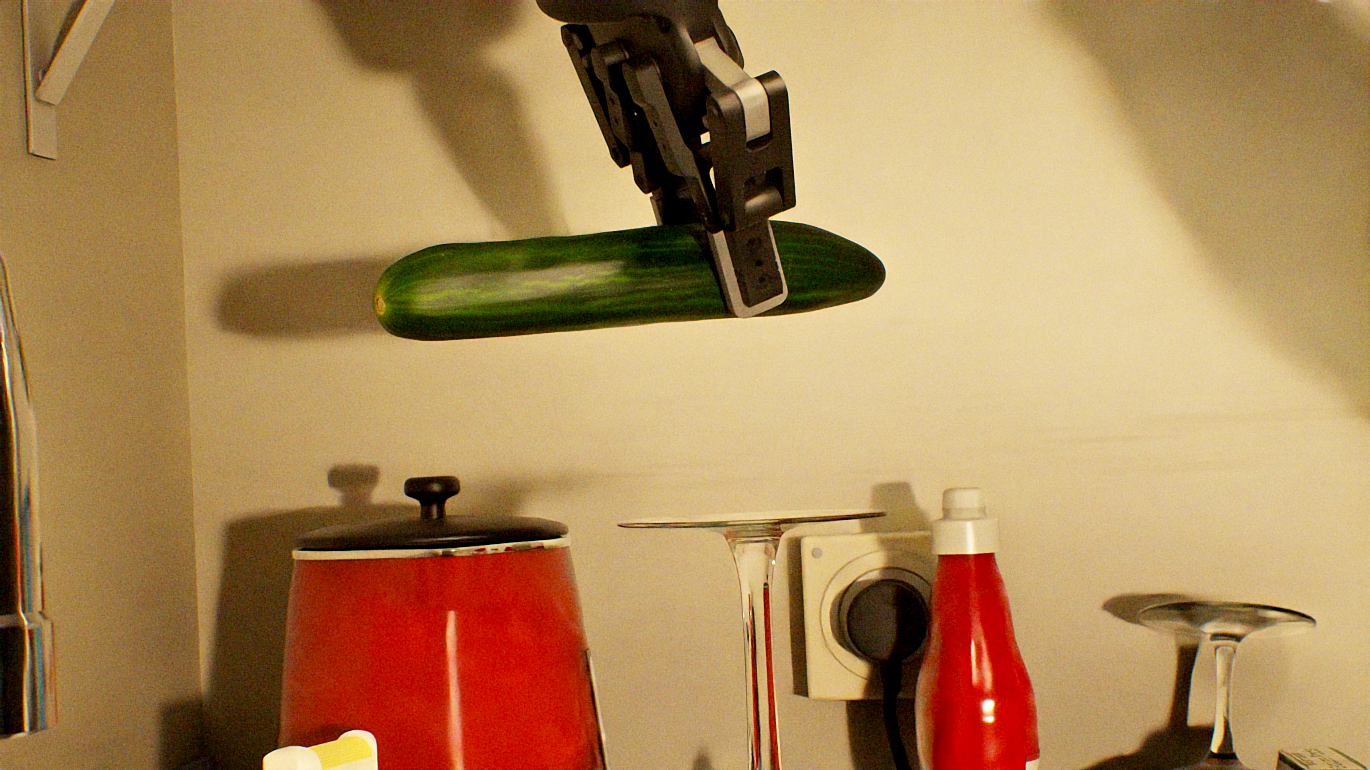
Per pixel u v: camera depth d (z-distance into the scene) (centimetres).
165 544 109.9
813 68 109.8
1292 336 106.2
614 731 110.6
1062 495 107.6
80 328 101.2
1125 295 107.4
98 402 102.8
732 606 109.8
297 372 113.3
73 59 97.4
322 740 88.9
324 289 113.1
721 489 110.0
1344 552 105.7
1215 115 106.9
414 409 112.3
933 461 108.5
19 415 33.9
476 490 111.8
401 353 112.5
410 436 112.3
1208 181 106.9
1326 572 105.8
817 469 109.4
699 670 110.0
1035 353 107.9
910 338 108.8
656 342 110.6
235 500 113.6
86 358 101.7
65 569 98.3
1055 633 107.5
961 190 108.6
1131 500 107.1
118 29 107.5
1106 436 107.4
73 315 100.6
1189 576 106.7
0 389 33.7
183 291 114.1
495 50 112.1
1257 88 106.7
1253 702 106.1
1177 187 107.1
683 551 110.2
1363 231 105.8
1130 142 107.5
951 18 108.8
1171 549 106.8
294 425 113.2
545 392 111.4
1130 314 107.3
